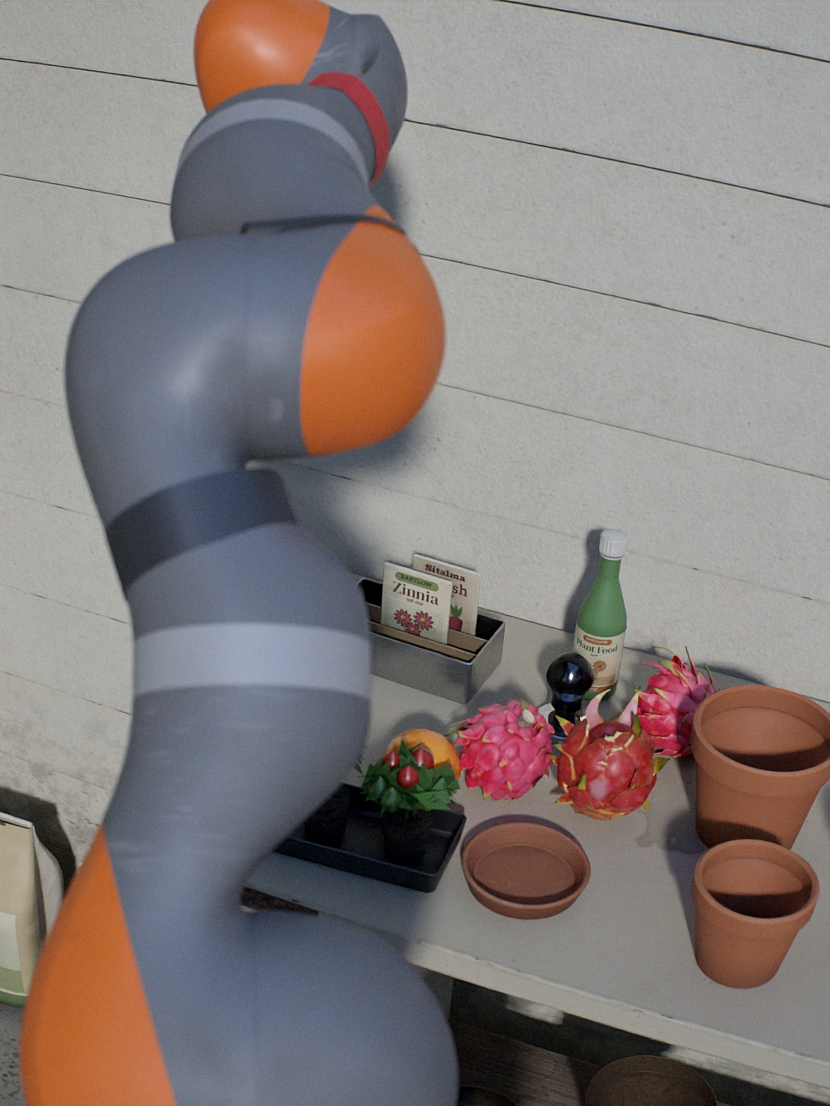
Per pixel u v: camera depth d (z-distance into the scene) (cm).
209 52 129.9
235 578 95.5
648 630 204.5
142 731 95.8
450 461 204.2
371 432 103.4
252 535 97.1
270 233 110.1
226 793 92.6
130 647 237.7
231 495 97.5
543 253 187.2
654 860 171.6
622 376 190.7
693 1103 206.1
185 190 115.3
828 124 168.5
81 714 247.7
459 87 181.8
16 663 247.5
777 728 176.0
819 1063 148.8
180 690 94.6
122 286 100.9
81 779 253.4
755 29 166.4
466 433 201.8
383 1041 90.0
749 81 169.8
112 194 205.1
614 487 197.6
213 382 99.0
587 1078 221.8
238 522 97.1
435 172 187.9
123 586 99.8
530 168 183.6
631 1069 208.7
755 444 188.0
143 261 101.6
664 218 180.4
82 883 93.3
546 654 201.6
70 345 101.9
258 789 93.2
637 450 194.6
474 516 206.9
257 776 93.2
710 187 177.0
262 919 94.6
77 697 245.6
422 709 191.0
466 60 180.2
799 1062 149.5
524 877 167.2
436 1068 92.5
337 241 103.4
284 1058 87.8
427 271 105.7
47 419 224.9
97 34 194.9
